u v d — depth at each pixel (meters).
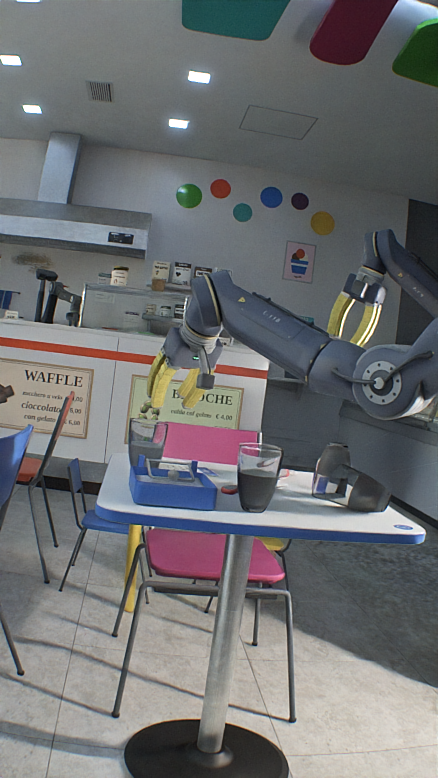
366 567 3.253
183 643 2.072
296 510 1.170
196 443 2.080
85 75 4.491
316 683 1.860
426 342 0.799
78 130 5.858
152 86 4.654
